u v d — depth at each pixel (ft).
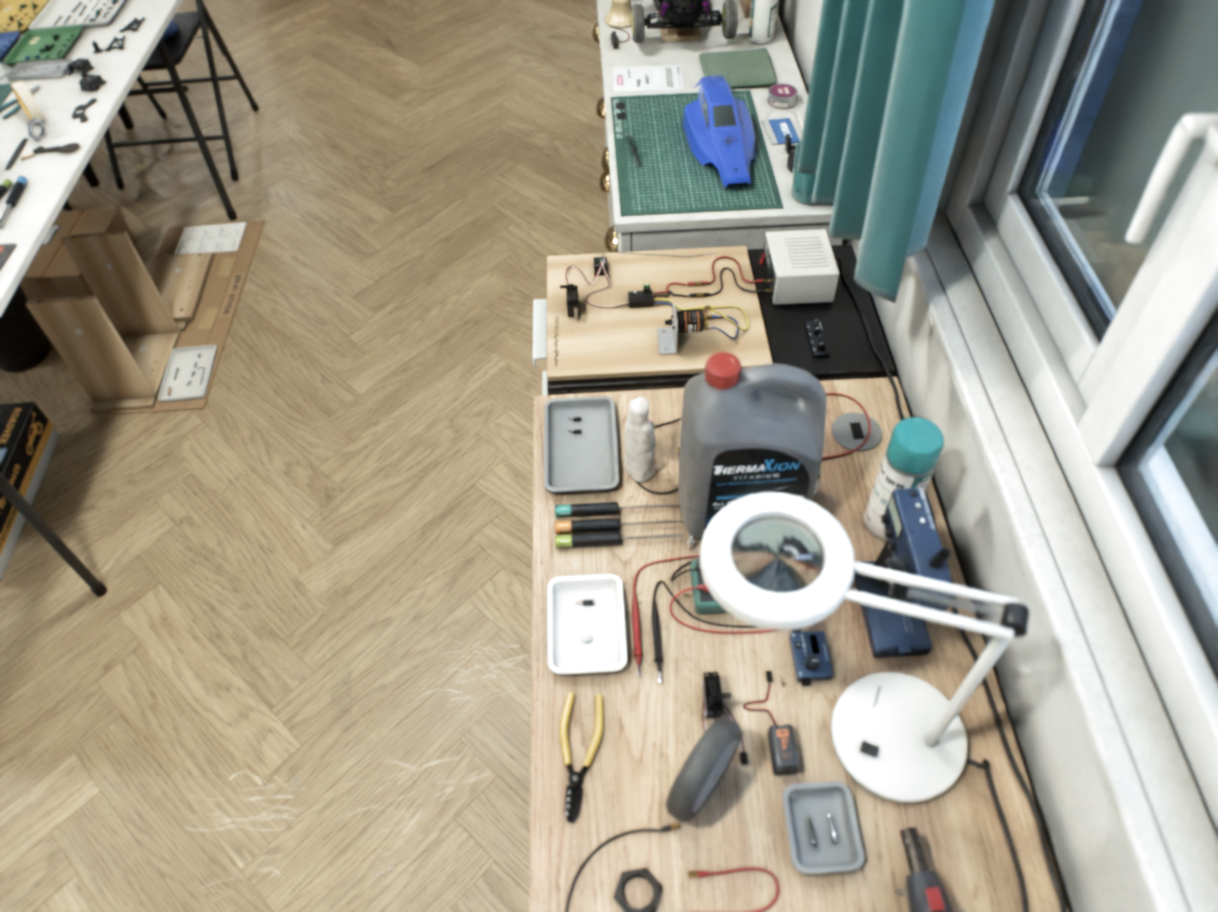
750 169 5.600
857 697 3.505
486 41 12.047
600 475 4.296
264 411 7.926
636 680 3.646
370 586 6.771
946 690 3.571
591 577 3.887
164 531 7.146
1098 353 3.237
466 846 5.568
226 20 12.795
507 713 6.111
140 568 6.931
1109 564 3.109
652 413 4.541
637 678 3.651
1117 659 2.922
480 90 11.236
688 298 4.997
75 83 6.923
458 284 8.904
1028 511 3.302
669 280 5.096
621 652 3.664
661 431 4.465
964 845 3.197
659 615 3.828
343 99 11.228
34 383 8.252
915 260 4.210
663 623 3.804
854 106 3.506
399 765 5.904
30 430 7.387
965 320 3.946
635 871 3.161
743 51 6.482
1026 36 3.525
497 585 6.743
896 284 3.646
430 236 9.402
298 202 9.873
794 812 3.285
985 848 3.187
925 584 2.715
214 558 6.970
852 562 2.789
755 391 3.552
